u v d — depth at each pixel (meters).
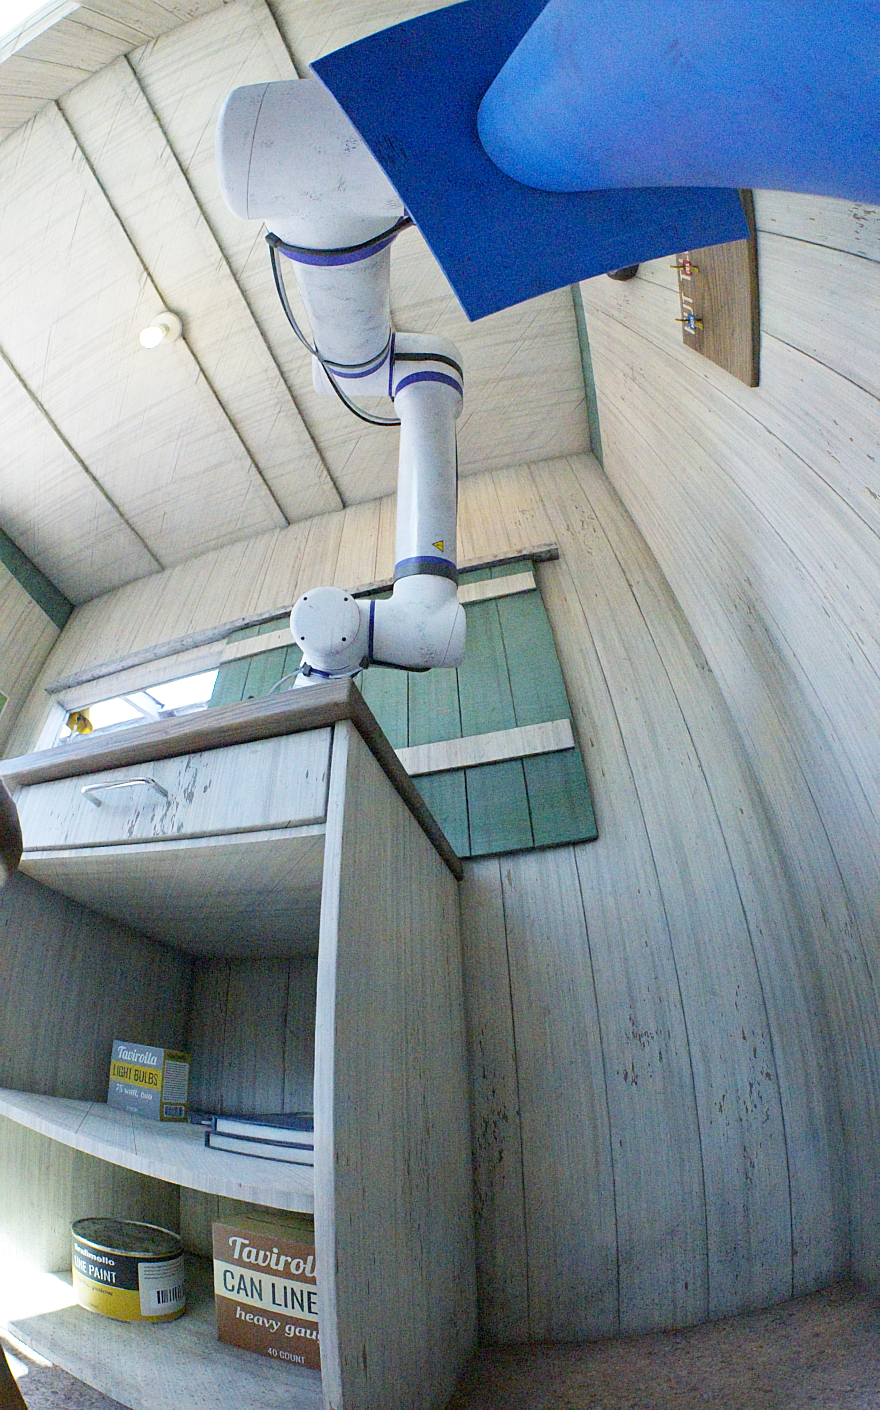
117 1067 0.654
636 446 1.235
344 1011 0.409
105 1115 0.519
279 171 0.287
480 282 0.291
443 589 0.783
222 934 0.840
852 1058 0.527
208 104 0.690
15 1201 0.387
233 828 0.535
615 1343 0.386
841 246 0.276
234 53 0.563
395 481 1.896
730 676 0.991
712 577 0.973
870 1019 0.496
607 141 0.098
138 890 0.672
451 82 0.170
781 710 0.773
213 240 1.055
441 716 1.204
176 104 0.664
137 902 0.719
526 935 0.889
